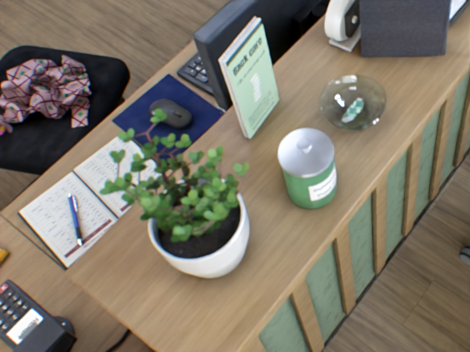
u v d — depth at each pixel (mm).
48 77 1925
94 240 1380
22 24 2754
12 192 2311
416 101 1157
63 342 1155
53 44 2689
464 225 2208
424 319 2035
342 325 2030
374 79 1186
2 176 2348
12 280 1348
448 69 1195
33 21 2762
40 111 1931
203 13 2769
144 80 2576
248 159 1098
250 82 1037
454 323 2027
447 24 1142
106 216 1411
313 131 987
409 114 1142
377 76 1190
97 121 1919
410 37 1166
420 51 1199
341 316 1937
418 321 2032
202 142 1118
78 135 1882
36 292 1333
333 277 1641
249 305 960
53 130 1893
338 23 1158
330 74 1194
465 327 2019
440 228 2204
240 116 1066
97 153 1496
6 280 1216
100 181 1455
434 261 2140
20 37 2713
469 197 2266
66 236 1387
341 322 2000
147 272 991
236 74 985
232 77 977
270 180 1075
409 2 1091
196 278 985
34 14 2784
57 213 1417
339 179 1073
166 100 1550
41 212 1419
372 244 1811
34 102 1861
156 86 1615
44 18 2770
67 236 1387
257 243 1014
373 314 2047
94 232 1391
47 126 1901
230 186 848
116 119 1562
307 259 998
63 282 1344
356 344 1997
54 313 1308
